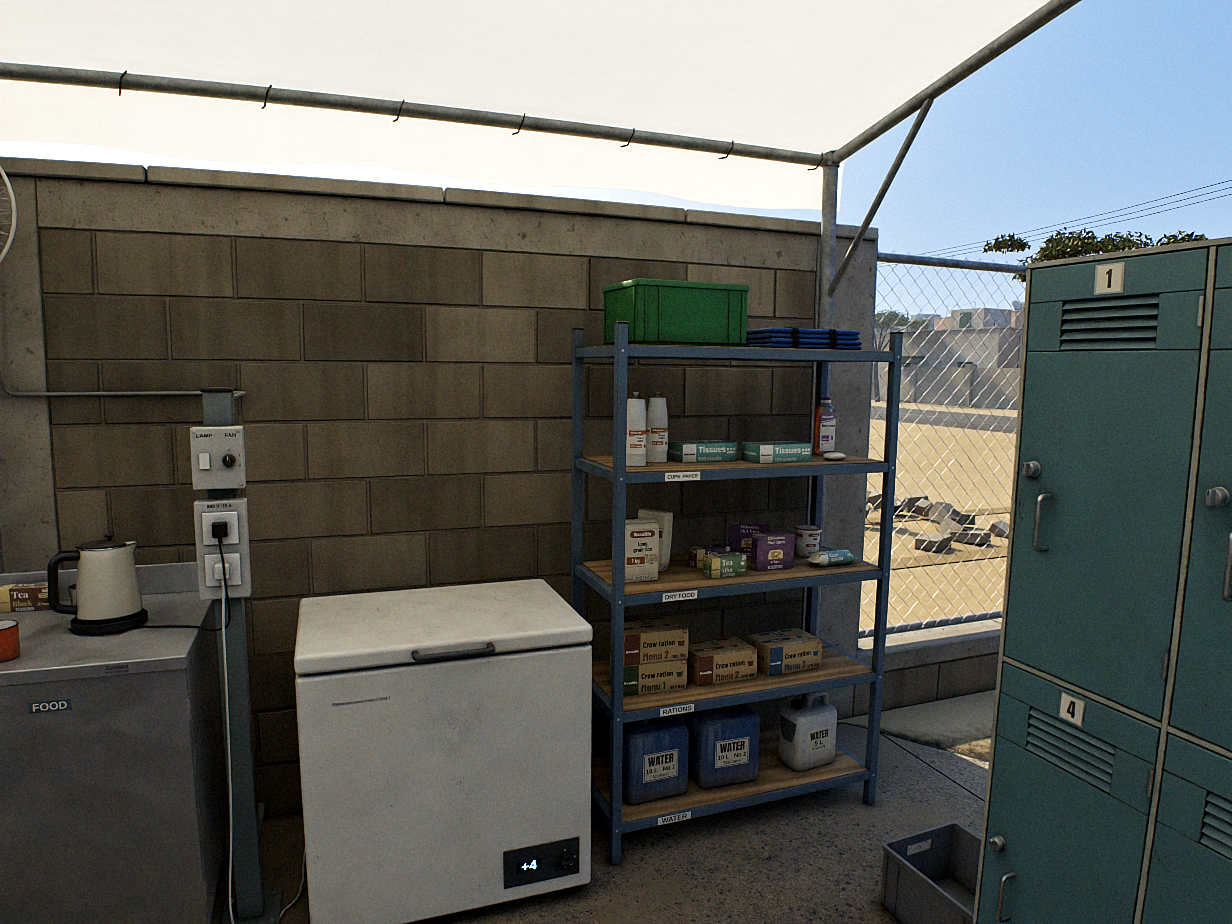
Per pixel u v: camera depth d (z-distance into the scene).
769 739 3.049
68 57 2.120
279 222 2.482
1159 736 1.359
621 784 2.446
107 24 1.974
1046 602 1.580
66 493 2.356
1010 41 2.207
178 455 2.457
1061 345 1.534
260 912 2.176
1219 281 1.238
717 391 3.112
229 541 1.984
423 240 2.648
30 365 2.282
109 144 2.242
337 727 1.993
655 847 2.568
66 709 1.755
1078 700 1.511
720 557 2.585
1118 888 1.431
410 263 2.641
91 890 1.816
